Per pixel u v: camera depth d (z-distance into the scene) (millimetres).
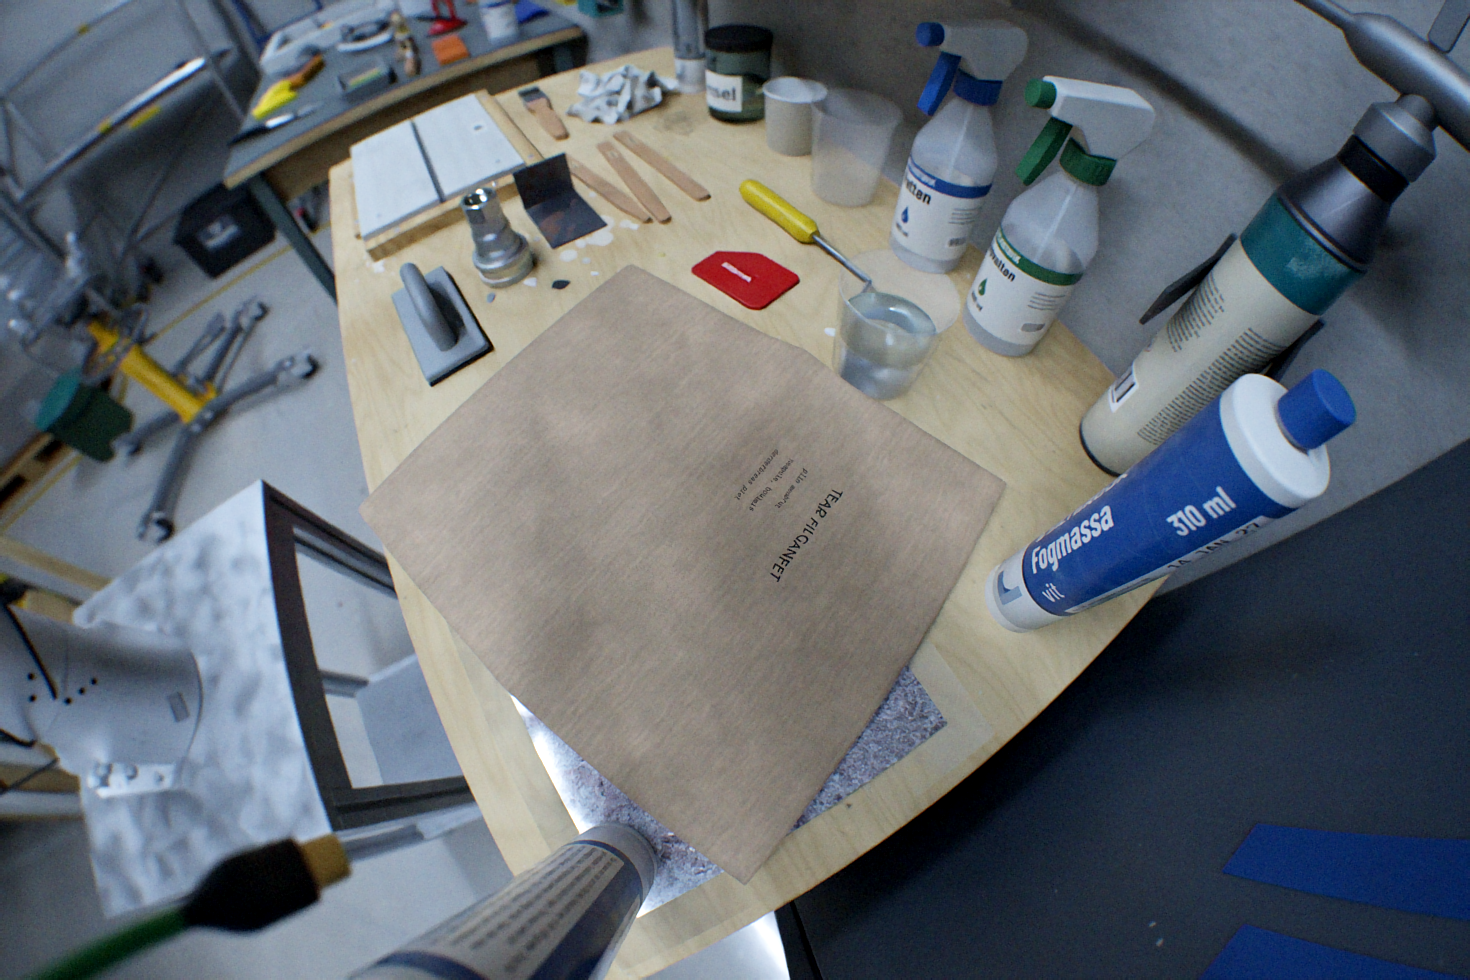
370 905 868
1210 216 254
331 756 373
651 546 321
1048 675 288
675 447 356
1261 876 97
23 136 997
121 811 291
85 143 1048
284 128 815
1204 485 140
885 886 290
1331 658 151
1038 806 263
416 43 990
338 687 875
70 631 250
